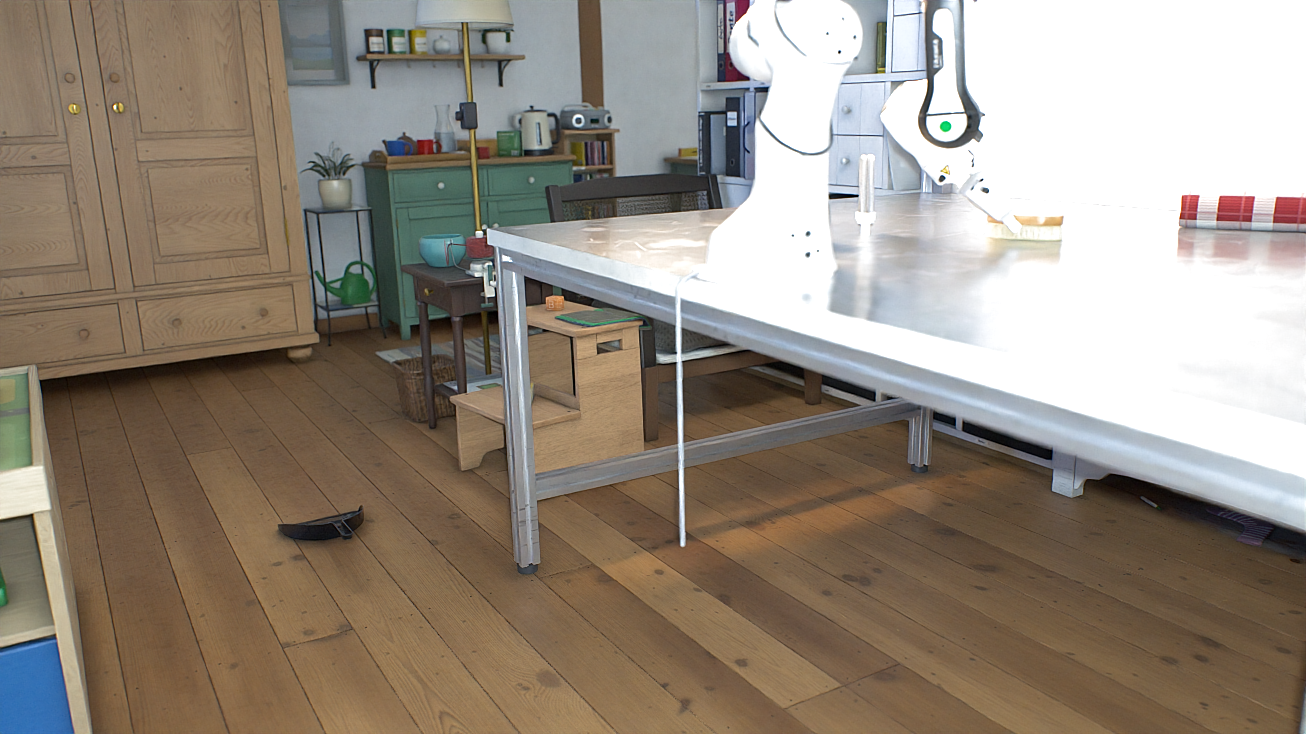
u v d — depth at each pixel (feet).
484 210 16.244
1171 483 2.927
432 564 8.082
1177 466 2.920
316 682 6.444
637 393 9.844
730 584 7.615
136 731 5.978
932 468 9.891
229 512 9.247
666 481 9.729
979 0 8.551
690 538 8.440
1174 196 7.305
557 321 9.622
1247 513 8.651
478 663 6.619
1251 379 3.000
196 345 13.883
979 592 7.394
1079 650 6.588
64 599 5.411
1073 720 5.851
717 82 13.495
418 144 15.753
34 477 5.210
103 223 13.022
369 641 6.928
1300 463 2.570
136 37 12.803
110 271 13.172
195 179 13.472
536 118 16.650
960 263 5.231
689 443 8.495
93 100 12.695
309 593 7.644
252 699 6.276
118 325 13.346
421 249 10.846
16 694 5.439
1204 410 2.772
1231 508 8.763
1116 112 7.605
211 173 13.556
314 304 16.357
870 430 11.075
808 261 4.960
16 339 12.790
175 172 13.334
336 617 7.270
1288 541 8.096
